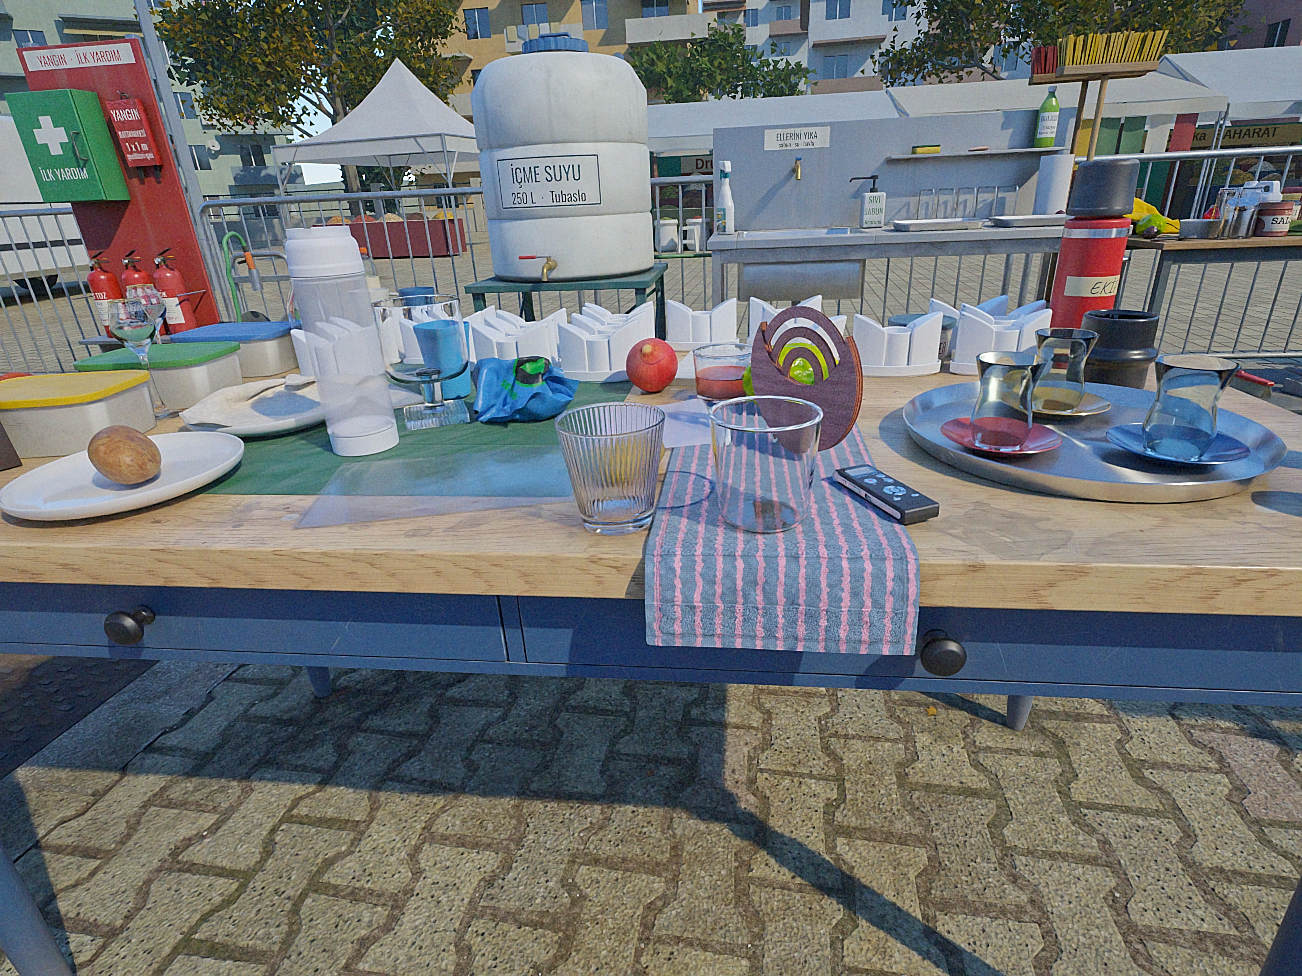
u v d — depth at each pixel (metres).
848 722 1.399
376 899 1.088
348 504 0.621
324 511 0.608
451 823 1.213
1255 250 2.231
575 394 0.932
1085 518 0.532
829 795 1.233
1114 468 0.610
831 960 0.972
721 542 0.510
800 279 2.515
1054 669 0.550
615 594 0.525
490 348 0.989
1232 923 0.995
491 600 0.588
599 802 1.243
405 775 1.322
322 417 0.818
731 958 0.979
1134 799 1.197
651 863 1.125
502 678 1.576
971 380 0.914
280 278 2.874
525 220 2.580
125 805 1.282
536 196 2.523
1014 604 0.489
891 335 0.924
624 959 0.984
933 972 0.949
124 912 1.084
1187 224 2.335
